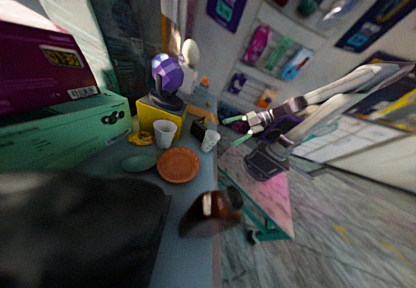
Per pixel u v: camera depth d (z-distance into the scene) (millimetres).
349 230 1301
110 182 133
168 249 247
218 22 1380
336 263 994
